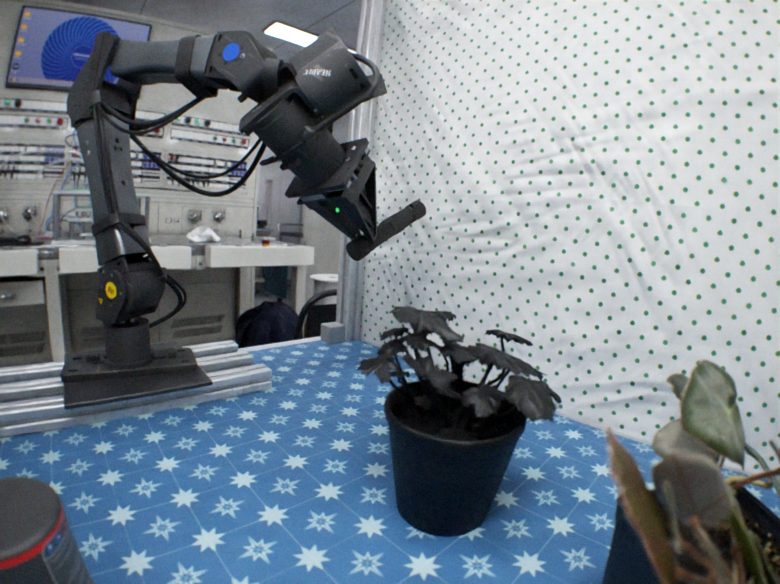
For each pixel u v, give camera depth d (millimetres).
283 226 5306
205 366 533
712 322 387
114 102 408
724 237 373
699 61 367
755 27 308
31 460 271
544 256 543
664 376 429
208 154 2253
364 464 390
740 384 362
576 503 334
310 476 359
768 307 340
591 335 498
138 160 1943
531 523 308
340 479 360
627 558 172
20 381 383
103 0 1792
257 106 380
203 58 361
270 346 745
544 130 528
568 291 520
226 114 2285
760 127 329
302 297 1995
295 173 418
